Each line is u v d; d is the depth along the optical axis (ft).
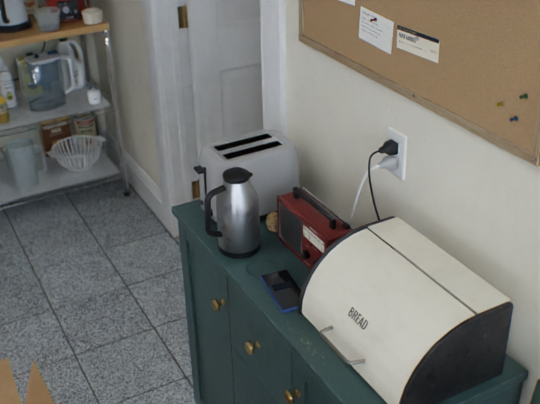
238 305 6.411
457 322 4.781
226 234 6.385
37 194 12.132
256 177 6.762
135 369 9.253
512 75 4.685
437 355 4.739
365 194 6.626
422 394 4.841
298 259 6.437
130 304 10.359
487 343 4.942
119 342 9.690
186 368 9.243
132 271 11.024
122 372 9.215
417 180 5.900
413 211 6.053
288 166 6.888
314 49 6.766
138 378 9.117
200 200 7.054
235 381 6.996
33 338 9.806
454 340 4.756
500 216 5.166
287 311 5.817
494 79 4.831
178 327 9.912
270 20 7.215
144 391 8.927
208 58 10.569
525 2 4.448
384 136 6.145
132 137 12.648
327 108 6.826
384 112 6.060
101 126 13.995
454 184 5.513
